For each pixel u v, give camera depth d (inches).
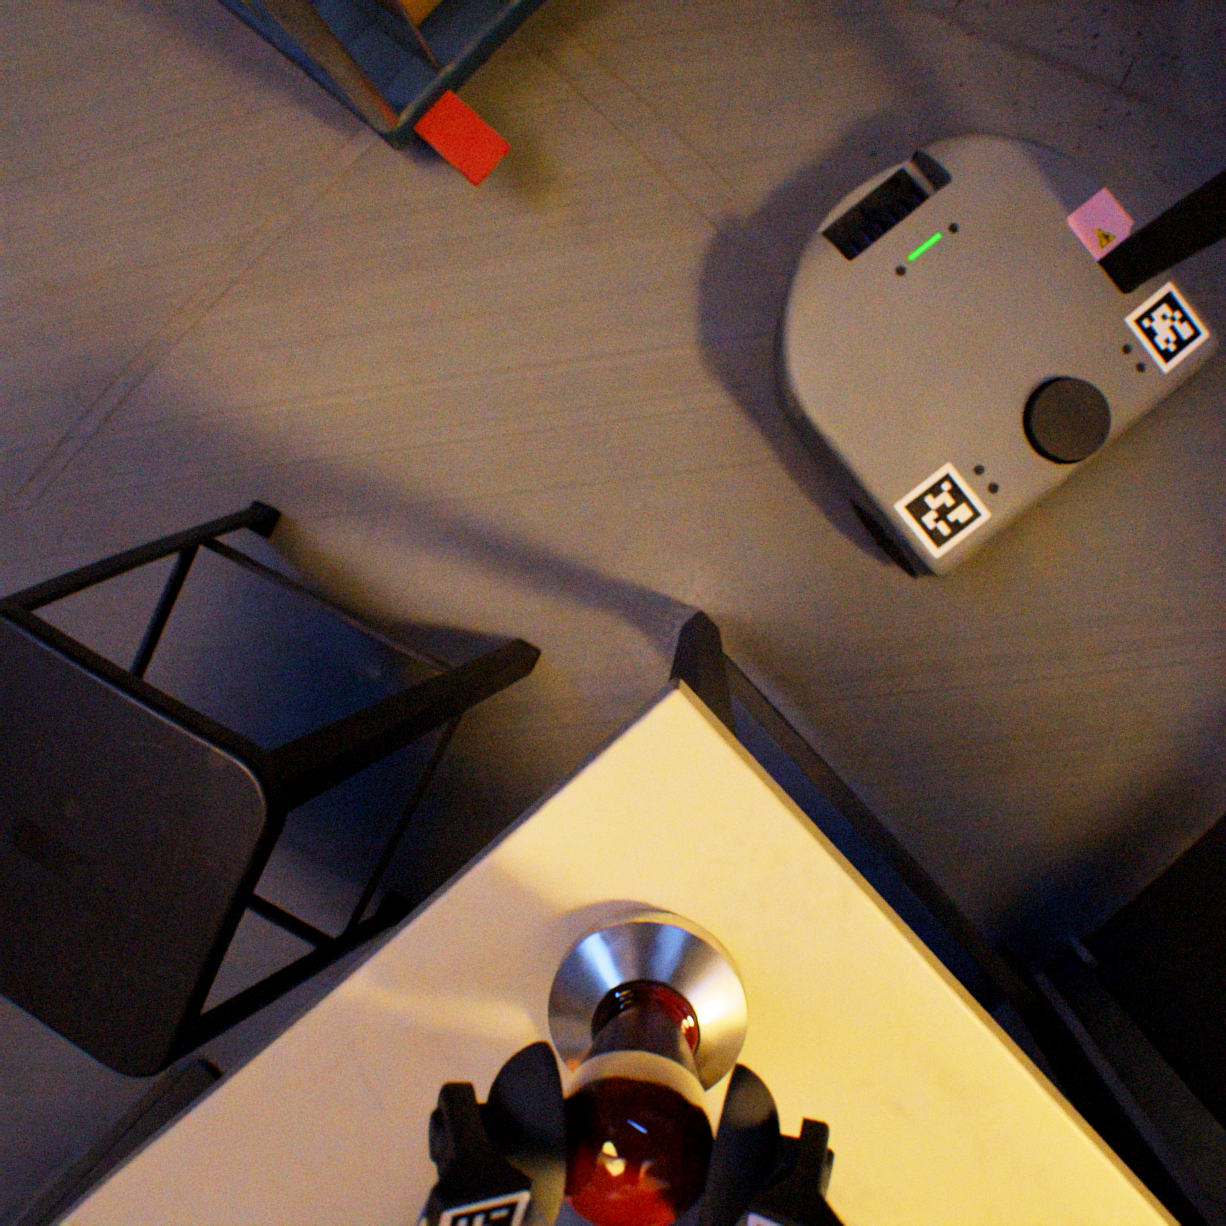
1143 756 38.39
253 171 39.58
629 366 38.89
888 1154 10.83
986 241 31.17
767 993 10.78
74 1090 44.86
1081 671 38.33
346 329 39.84
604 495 39.48
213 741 22.09
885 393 31.97
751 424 38.65
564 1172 7.27
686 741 10.59
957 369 31.67
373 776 41.57
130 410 41.08
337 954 34.16
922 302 31.57
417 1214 11.49
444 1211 6.27
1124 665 38.14
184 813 22.26
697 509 39.17
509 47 38.09
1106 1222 10.67
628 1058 8.40
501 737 40.87
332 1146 11.50
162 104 39.66
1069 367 31.31
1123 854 38.84
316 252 39.66
